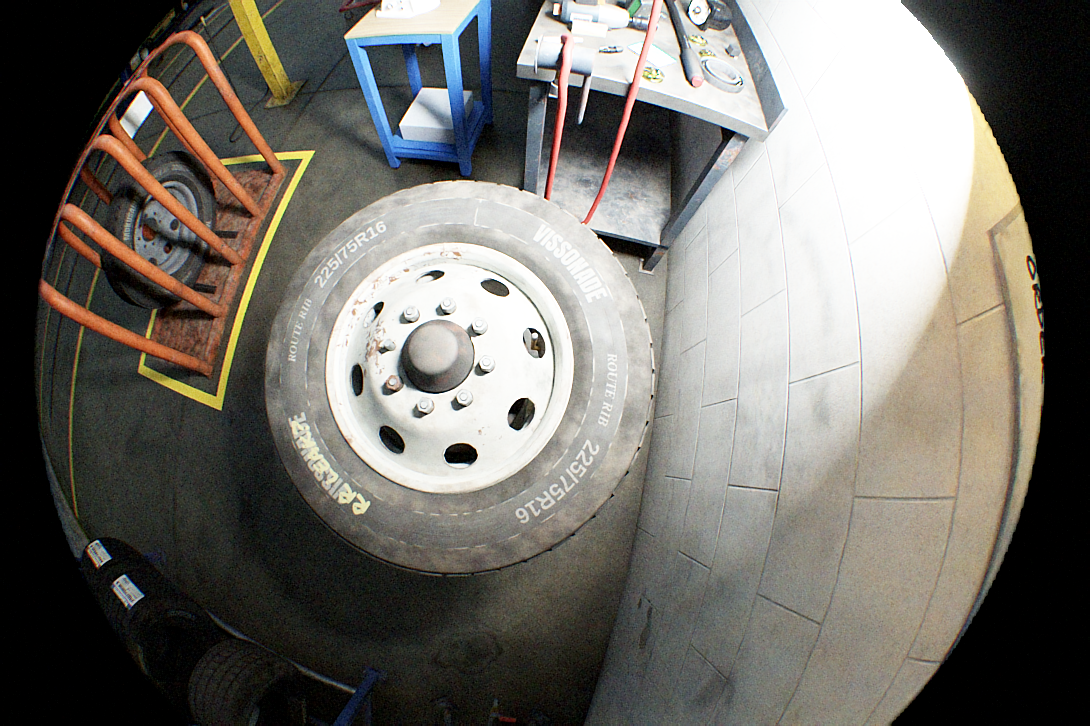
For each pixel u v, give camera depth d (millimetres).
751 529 663
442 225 706
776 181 753
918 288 338
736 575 658
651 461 1368
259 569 1196
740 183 950
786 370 672
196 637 808
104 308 1352
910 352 351
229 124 1685
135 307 1382
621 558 1329
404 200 713
